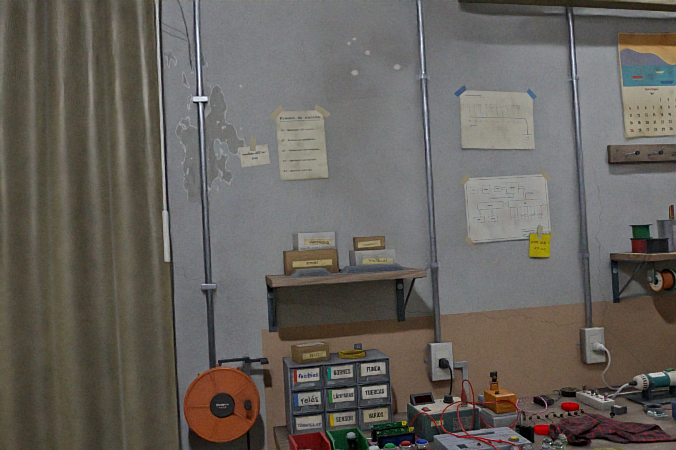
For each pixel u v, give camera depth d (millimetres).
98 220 1660
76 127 1629
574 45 2023
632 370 2052
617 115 2070
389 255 1801
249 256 1802
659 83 2106
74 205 1606
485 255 1954
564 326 2004
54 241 1589
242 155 1802
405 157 1910
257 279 1805
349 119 1877
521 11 2008
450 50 1952
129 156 1626
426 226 1917
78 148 1631
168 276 1653
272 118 1826
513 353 1964
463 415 1605
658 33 2111
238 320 1790
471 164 1954
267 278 1733
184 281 1762
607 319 2038
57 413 1596
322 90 1862
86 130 1655
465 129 1950
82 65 1653
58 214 1586
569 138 2029
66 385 1574
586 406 1817
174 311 1753
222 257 1786
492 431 1507
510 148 1980
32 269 1620
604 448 1388
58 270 1583
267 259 1812
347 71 1880
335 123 1868
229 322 1784
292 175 1832
